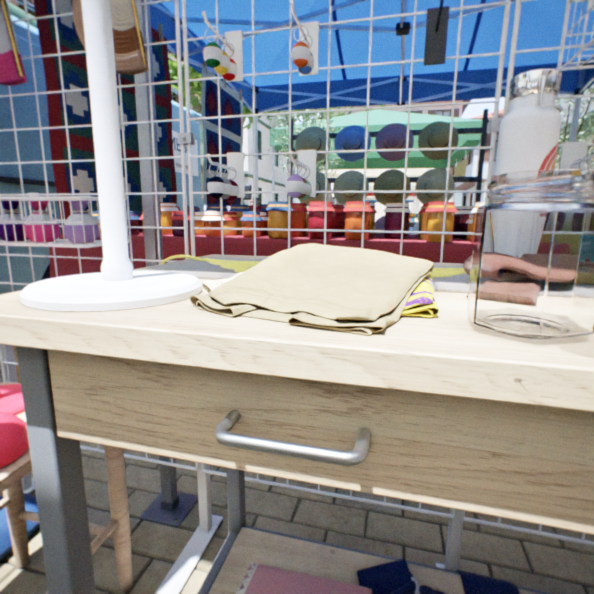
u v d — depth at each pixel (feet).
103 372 1.031
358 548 3.215
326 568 2.381
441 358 0.703
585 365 0.659
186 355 0.839
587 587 2.909
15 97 6.805
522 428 0.785
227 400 0.949
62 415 1.098
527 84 1.638
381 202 11.580
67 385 1.072
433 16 2.148
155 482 3.989
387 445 0.866
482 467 0.821
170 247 4.577
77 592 1.257
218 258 2.217
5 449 1.862
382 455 0.873
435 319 0.955
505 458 0.805
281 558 2.448
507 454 0.803
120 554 2.739
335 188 11.847
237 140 11.490
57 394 1.088
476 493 0.835
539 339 0.801
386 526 3.448
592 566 3.081
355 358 0.744
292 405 0.907
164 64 7.779
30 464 1.918
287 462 0.939
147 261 3.138
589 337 0.819
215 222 4.660
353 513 3.597
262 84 12.772
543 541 3.307
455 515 2.681
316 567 2.387
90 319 0.921
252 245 4.316
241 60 2.455
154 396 1.003
